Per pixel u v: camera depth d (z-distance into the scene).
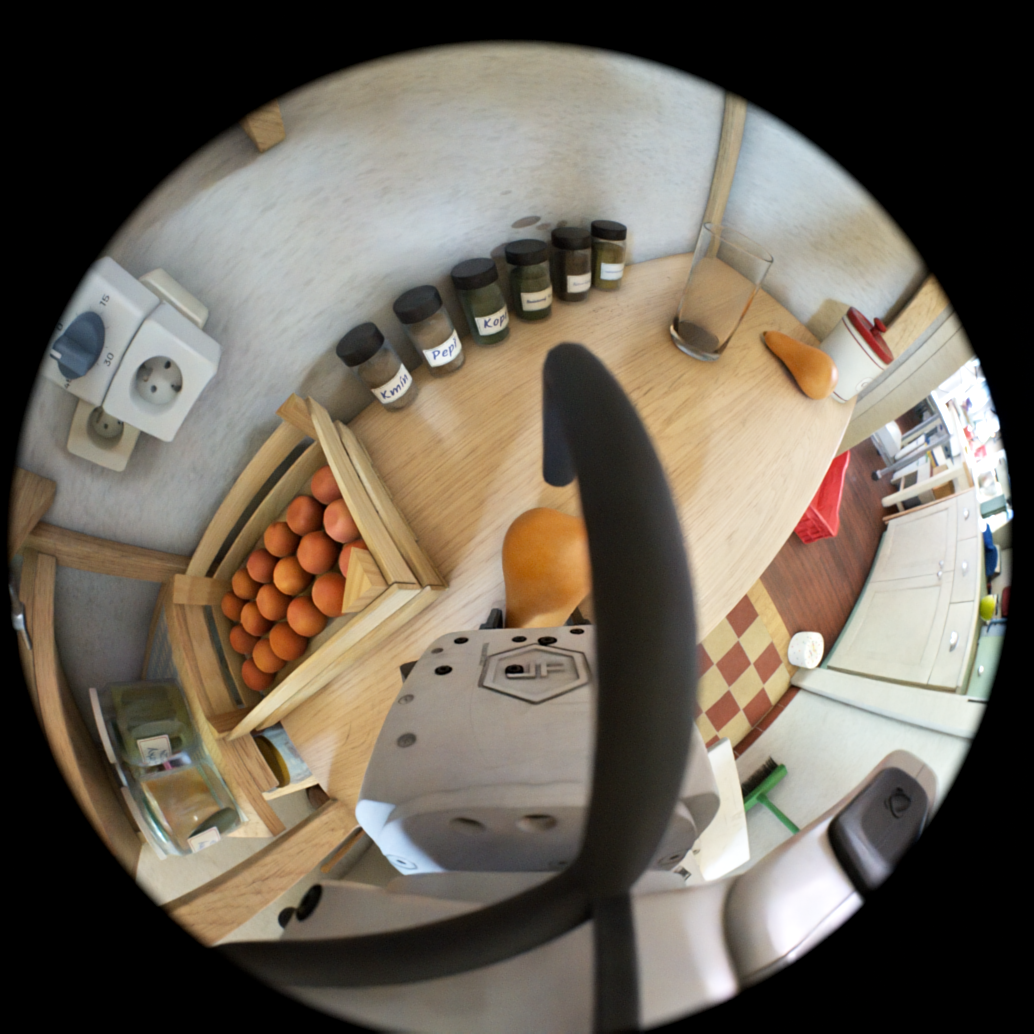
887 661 0.360
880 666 0.383
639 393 0.234
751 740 0.757
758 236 0.152
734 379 0.222
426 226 0.136
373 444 0.268
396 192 0.092
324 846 0.141
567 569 0.156
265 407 0.190
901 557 0.496
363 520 0.159
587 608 0.212
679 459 0.219
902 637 0.326
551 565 0.156
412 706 0.075
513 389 0.253
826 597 0.827
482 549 0.232
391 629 0.207
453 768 0.051
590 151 0.086
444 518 0.241
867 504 0.812
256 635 0.224
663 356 0.238
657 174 0.113
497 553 0.229
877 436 0.650
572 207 0.162
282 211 0.056
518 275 0.208
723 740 0.231
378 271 0.155
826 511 0.795
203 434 0.151
